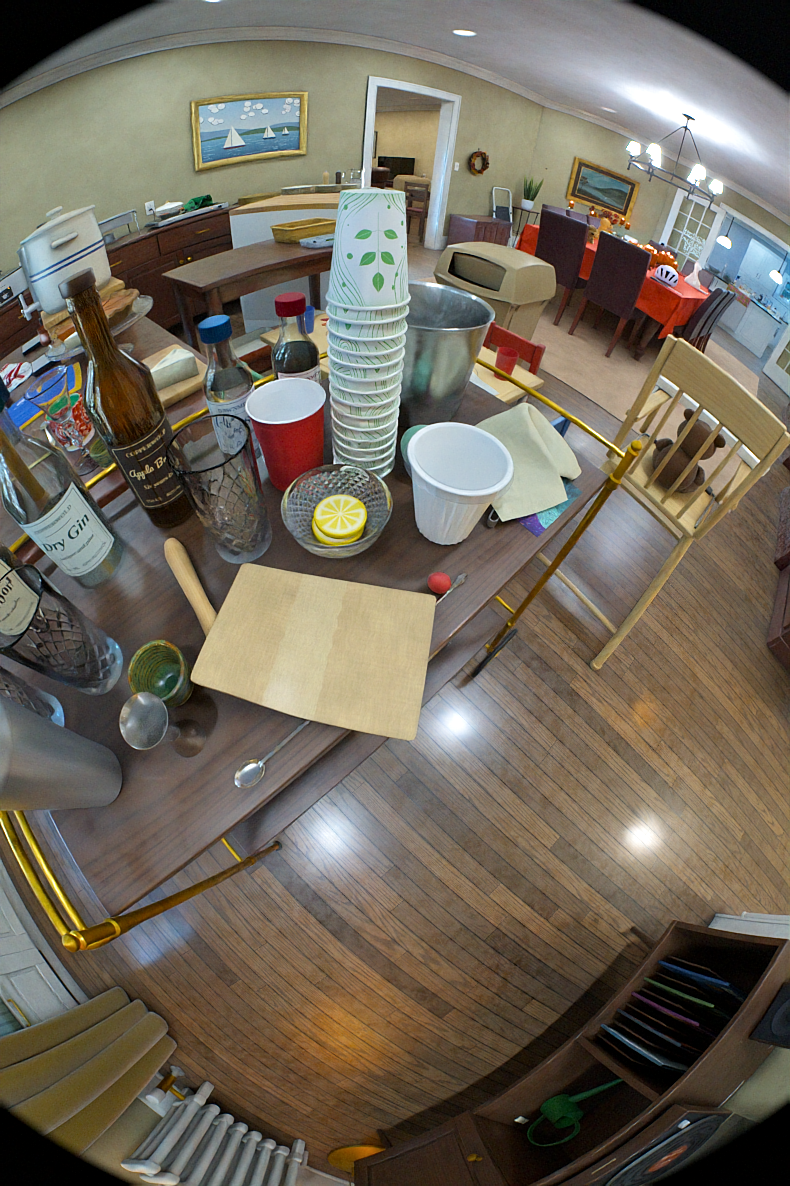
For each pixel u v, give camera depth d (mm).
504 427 492
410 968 811
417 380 458
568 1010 707
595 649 1319
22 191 638
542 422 499
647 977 601
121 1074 258
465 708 1200
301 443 401
